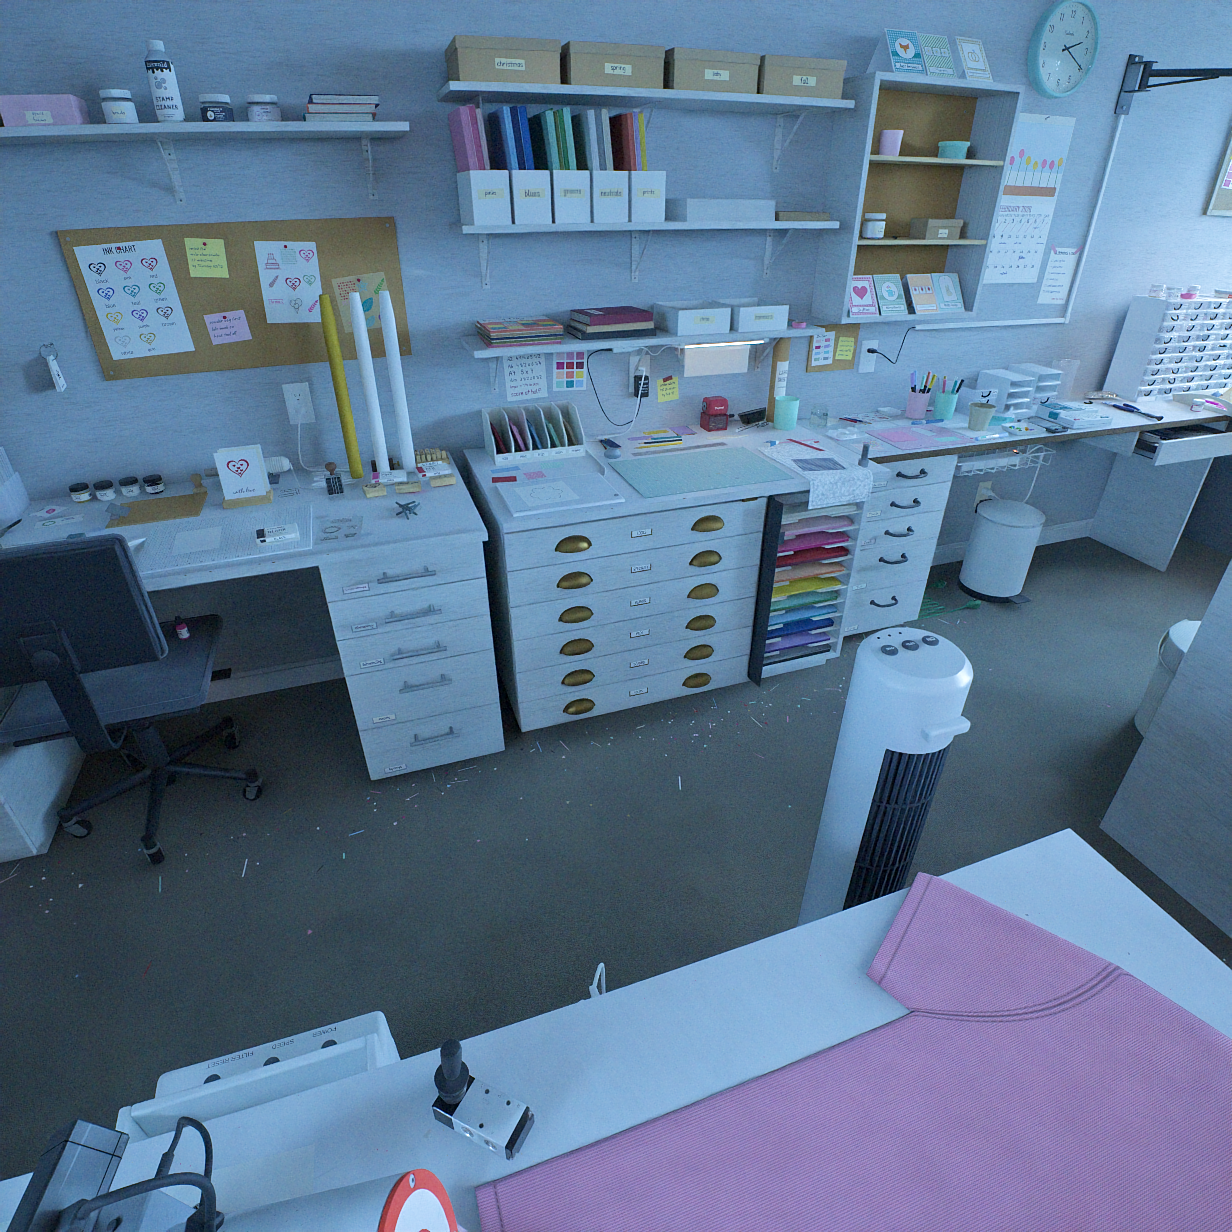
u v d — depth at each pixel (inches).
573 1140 22.26
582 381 88.84
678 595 81.86
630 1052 24.66
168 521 69.29
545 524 69.86
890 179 88.89
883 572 99.04
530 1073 24.05
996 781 79.66
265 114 61.21
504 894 67.15
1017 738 85.95
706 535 79.05
